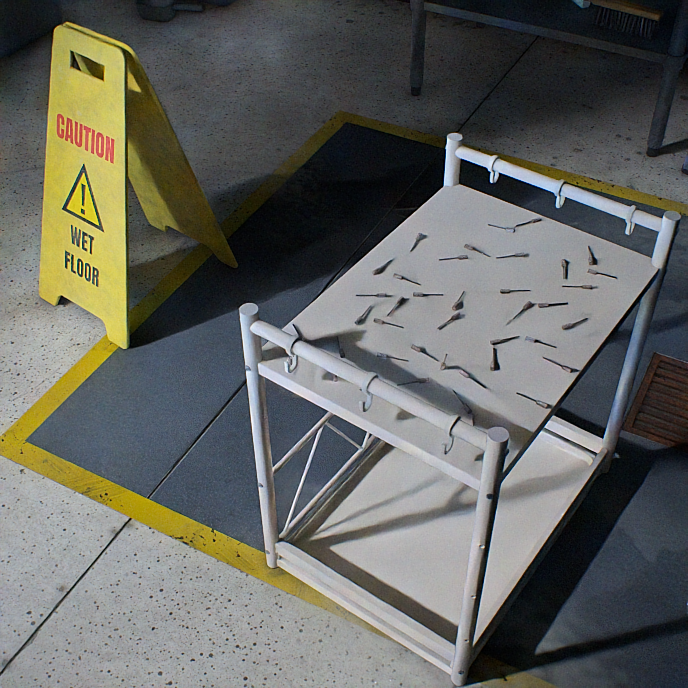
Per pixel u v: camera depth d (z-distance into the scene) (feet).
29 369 6.687
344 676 5.019
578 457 5.969
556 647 5.122
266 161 8.551
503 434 3.659
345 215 7.950
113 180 6.258
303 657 5.099
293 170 8.437
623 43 8.068
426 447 4.001
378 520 5.644
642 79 9.586
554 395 4.207
